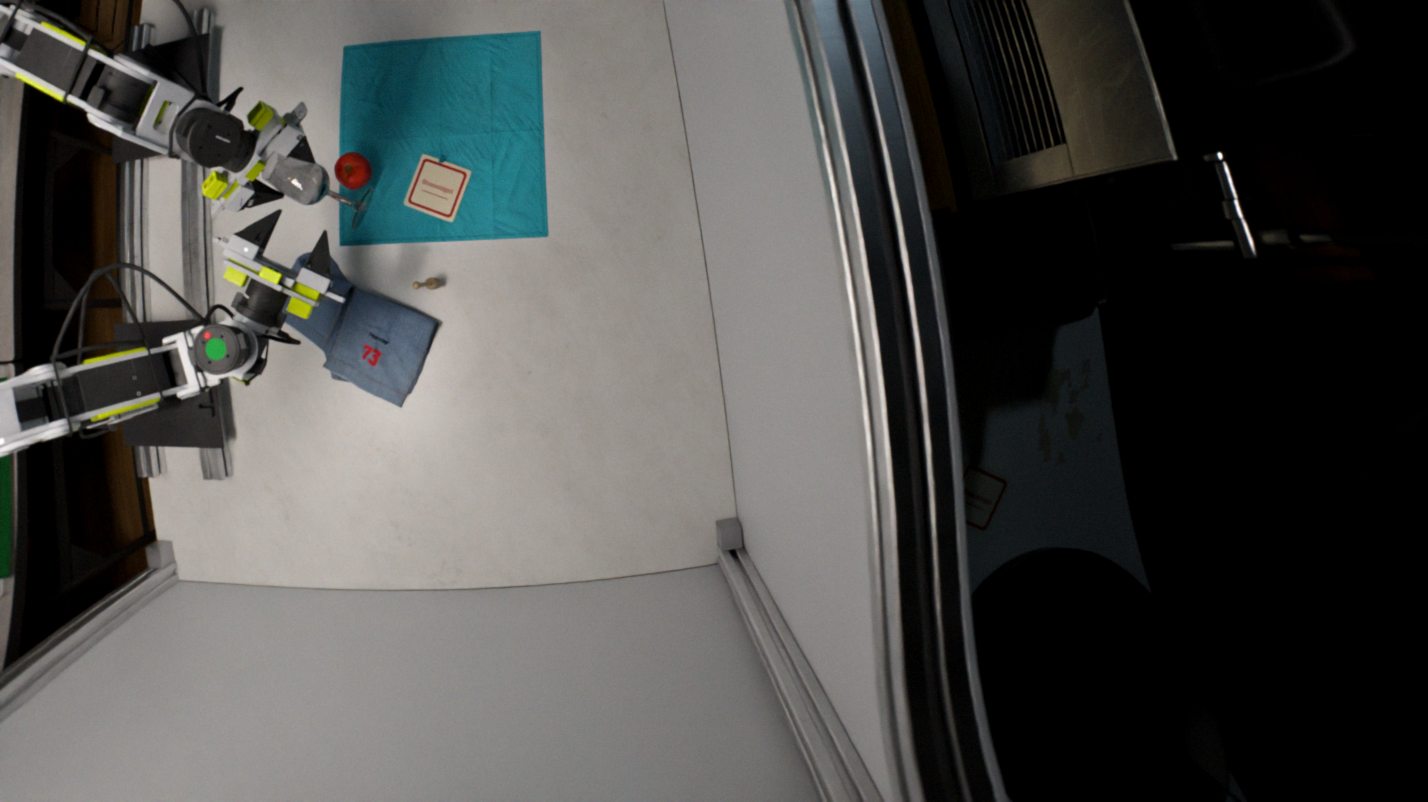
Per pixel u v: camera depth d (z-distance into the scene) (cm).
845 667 43.4
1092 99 47.5
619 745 49.7
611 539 89.2
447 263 97.9
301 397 94.5
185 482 92.0
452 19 105.4
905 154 31.1
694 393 93.0
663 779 44.8
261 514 90.9
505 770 47.6
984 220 78.0
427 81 103.4
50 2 204.1
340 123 102.6
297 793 46.3
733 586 75.5
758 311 67.2
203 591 85.1
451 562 89.0
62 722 57.8
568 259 97.4
